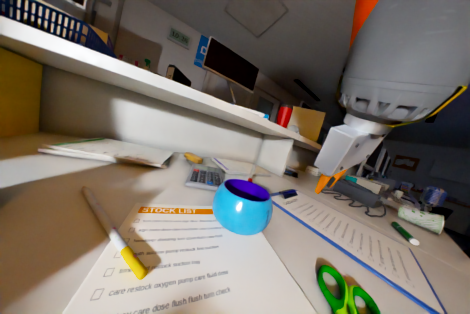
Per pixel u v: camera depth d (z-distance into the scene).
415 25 0.075
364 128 0.143
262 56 2.160
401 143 4.118
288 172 0.837
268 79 2.863
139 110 0.467
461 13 0.060
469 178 2.766
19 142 0.241
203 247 0.146
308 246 0.192
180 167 0.396
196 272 0.116
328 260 0.171
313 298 0.116
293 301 0.110
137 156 0.333
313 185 0.662
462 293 0.156
